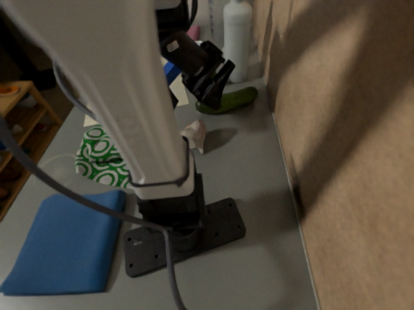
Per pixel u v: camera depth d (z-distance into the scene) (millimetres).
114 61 109
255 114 531
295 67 367
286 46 413
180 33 348
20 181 1451
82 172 429
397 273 158
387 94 164
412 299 145
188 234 289
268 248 339
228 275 318
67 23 93
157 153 175
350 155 214
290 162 406
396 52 155
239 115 531
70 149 487
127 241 344
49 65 2583
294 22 366
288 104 411
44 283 312
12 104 1377
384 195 169
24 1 85
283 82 440
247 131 497
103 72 113
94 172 439
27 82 1512
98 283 307
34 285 309
